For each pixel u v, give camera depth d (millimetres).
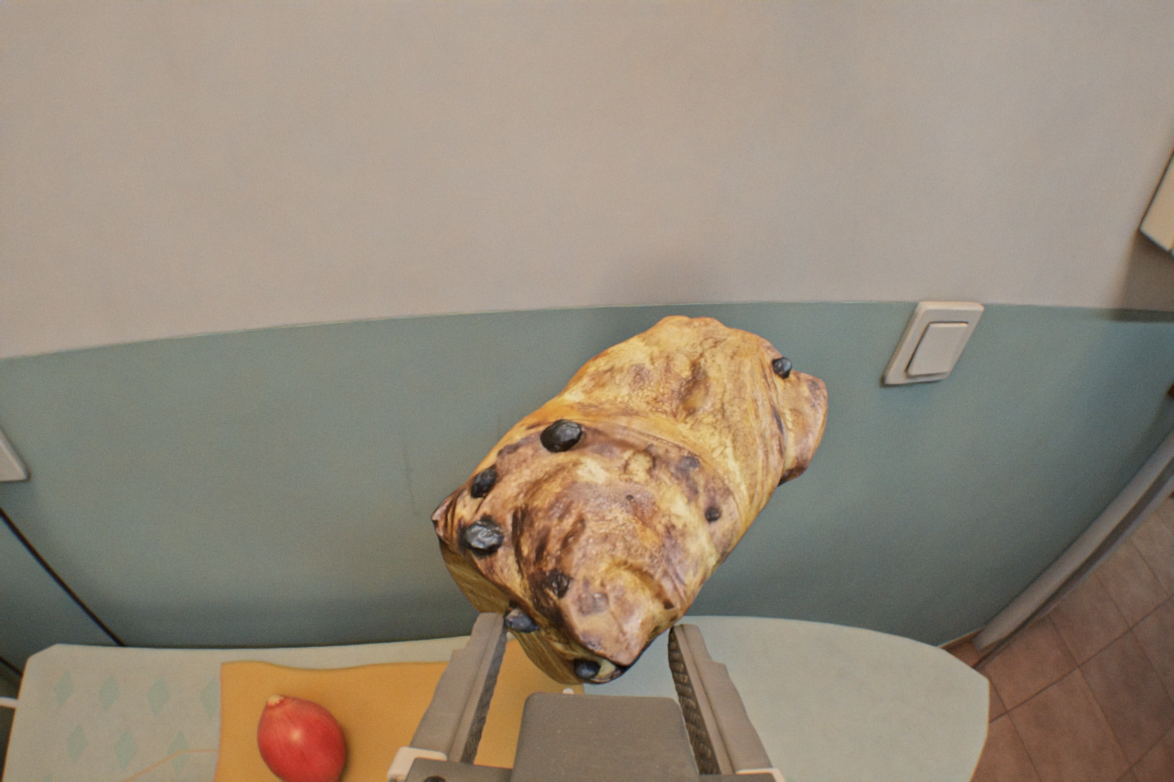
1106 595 1528
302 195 264
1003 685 1306
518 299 336
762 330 391
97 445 331
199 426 343
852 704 475
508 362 365
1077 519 970
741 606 717
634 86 263
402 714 444
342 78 231
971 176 334
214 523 409
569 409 238
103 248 248
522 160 279
